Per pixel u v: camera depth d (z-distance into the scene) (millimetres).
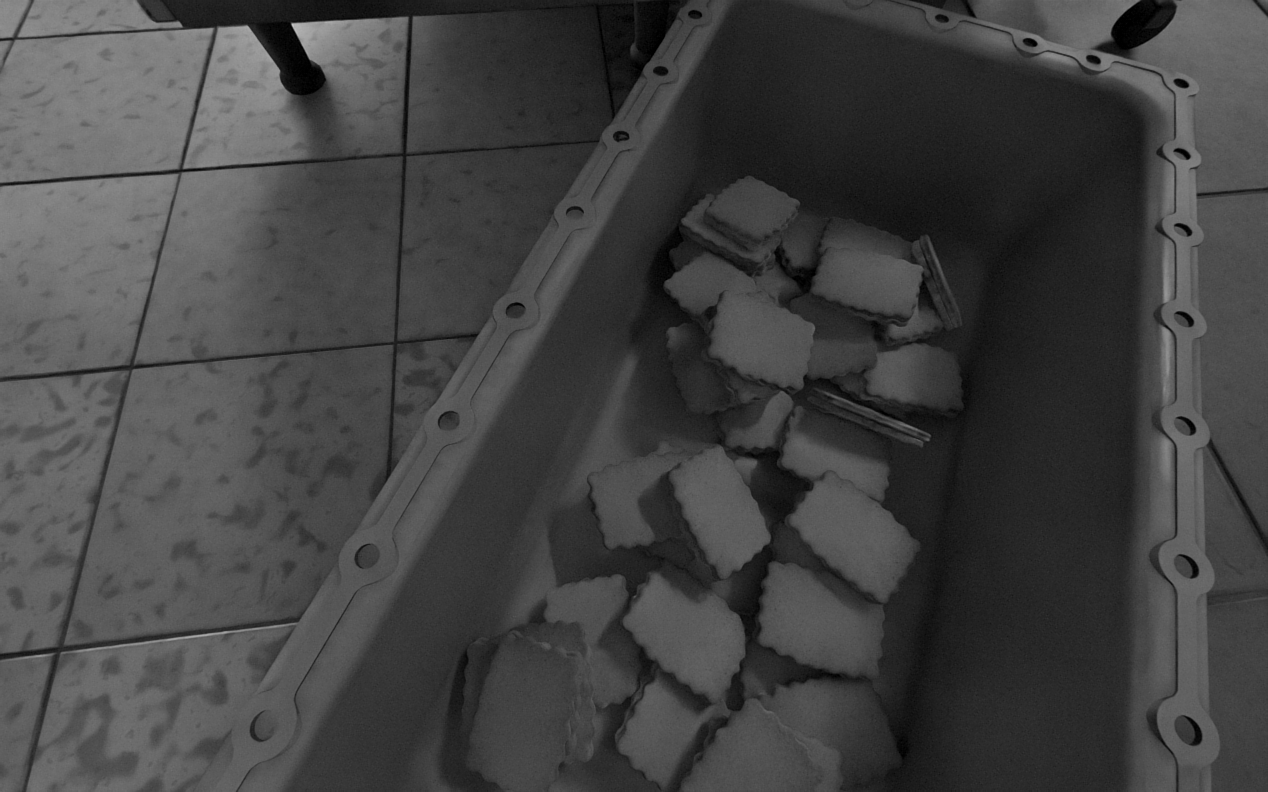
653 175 307
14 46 513
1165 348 232
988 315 384
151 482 358
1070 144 336
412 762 274
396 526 191
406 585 193
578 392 334
